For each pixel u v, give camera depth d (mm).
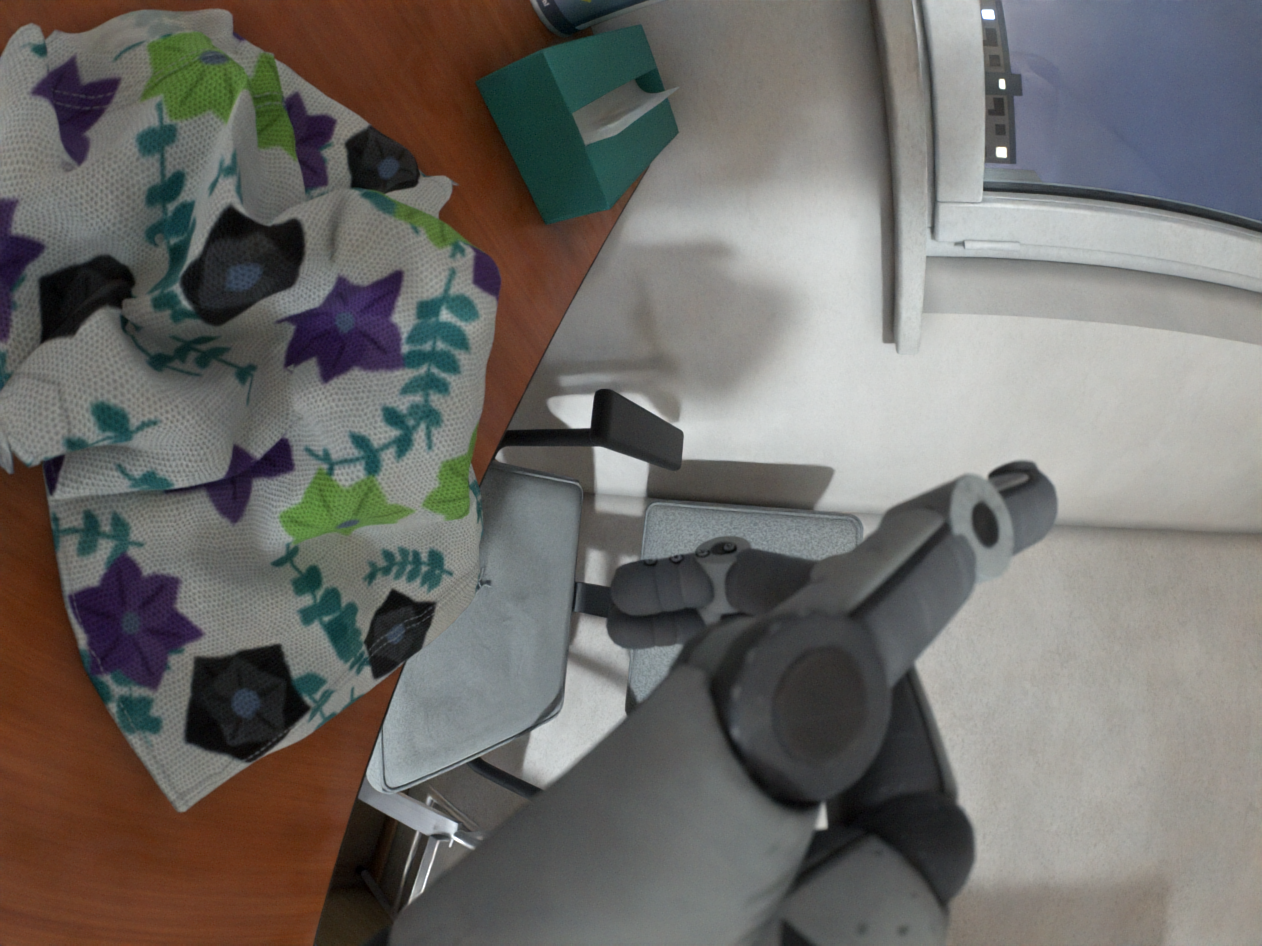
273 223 100
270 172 122
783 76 338
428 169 204
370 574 188
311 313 140
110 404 76
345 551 178
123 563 99
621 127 252
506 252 265
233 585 130
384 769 497
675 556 116
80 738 78
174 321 98
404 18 166
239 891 115
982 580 58
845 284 523
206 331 111
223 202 87
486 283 157
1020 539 65
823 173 413
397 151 171
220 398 112
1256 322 270
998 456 671
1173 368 378
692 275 588
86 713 82
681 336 691
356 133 152
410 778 525
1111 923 312
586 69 234
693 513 807
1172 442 464
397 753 510
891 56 256
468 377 151
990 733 633
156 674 105
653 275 606
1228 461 416
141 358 97
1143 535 646
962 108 355
